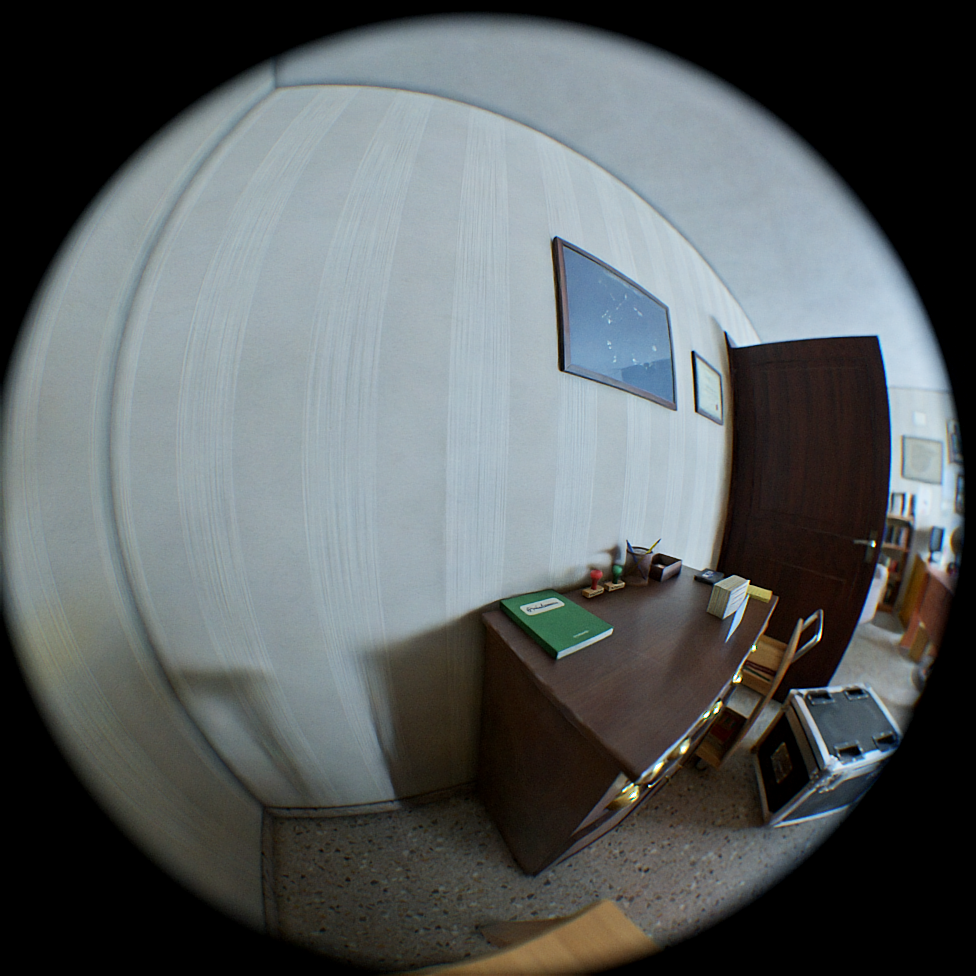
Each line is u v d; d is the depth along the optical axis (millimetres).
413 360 467
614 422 687
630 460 733
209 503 353
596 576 633
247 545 392
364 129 268
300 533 432
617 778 218
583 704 311
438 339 478
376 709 532
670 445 822
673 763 359
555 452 618
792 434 825
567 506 655
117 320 162
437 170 383
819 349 563
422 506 516
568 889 262
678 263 798
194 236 211
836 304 516
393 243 402
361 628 498
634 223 660
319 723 477
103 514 215
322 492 440
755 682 503
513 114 362
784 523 900
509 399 554
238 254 279
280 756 435
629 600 611
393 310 434
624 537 769
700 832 305
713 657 347
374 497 478
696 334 870
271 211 276
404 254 416
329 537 454
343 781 516
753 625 399
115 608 213
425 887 292
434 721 602
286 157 227
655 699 293
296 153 233
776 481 940
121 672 174
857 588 451
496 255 489
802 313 841
